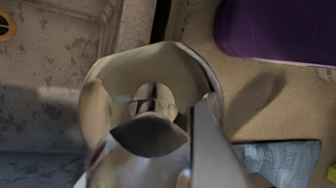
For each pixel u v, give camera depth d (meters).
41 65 0.485
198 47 0.233
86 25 0.490
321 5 0.114
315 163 0.343
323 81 0.311
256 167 0.302
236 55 0.219
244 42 0.183
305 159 0.328
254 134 0.298
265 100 0.286
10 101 0.487
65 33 0.481
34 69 0.483
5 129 0.500
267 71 0.273
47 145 0.542
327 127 0.346
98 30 0.501
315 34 0.120
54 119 0.529
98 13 0.428
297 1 0.128
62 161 0.524
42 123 0.523
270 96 0.287
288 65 0.281
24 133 0.516
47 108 0.516
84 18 0.484
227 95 0.264
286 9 0.136
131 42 0.229
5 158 0.487
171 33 0.289
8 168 0.459
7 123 0.498
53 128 0.534
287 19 0.136
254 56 0.191
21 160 0.493
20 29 0.453
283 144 0.313
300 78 0.295
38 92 0.500
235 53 0.213
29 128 0.517
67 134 0.550
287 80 0.288
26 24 0.454
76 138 0.561
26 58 0.472
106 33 0.420
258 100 0.282
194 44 0.230
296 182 0.340
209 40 0.235
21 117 0.504
